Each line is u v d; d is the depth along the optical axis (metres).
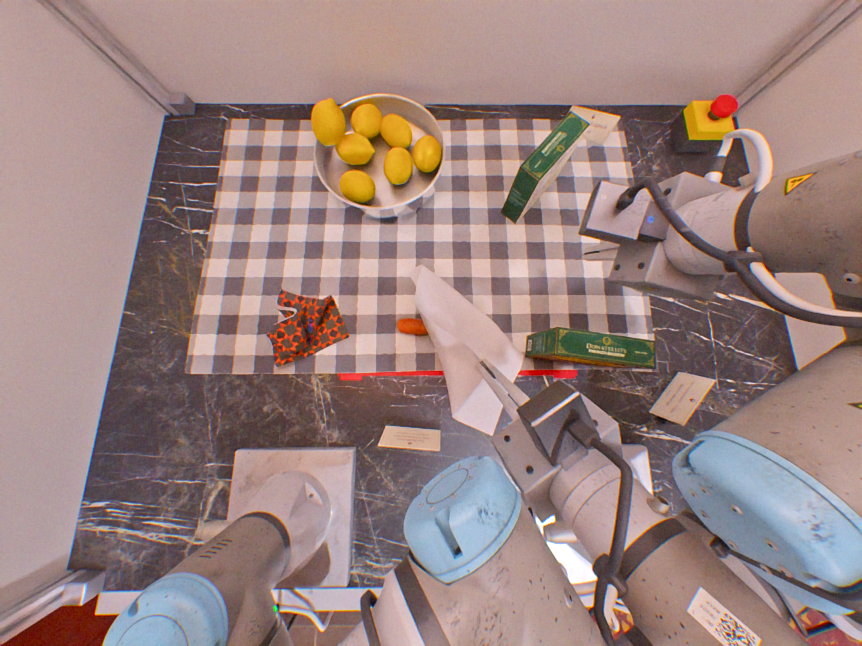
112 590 0.414
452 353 0.414
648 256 0.245
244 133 0.564
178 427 0.458
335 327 0.484
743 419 0.135
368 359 0.481
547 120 0.577
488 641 0.111
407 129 0.517
